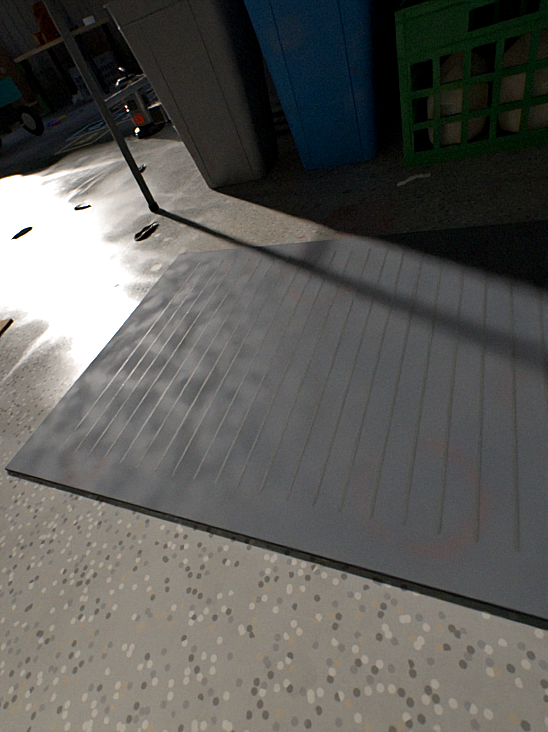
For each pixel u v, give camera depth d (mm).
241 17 855
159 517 442
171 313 718
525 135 731
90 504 484
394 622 312
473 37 650
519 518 330
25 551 466
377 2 751
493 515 337
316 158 955
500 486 351
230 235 876
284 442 453
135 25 828
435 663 288
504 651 281
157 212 1120
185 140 1010
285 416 478
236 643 336
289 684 306
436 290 547
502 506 340
